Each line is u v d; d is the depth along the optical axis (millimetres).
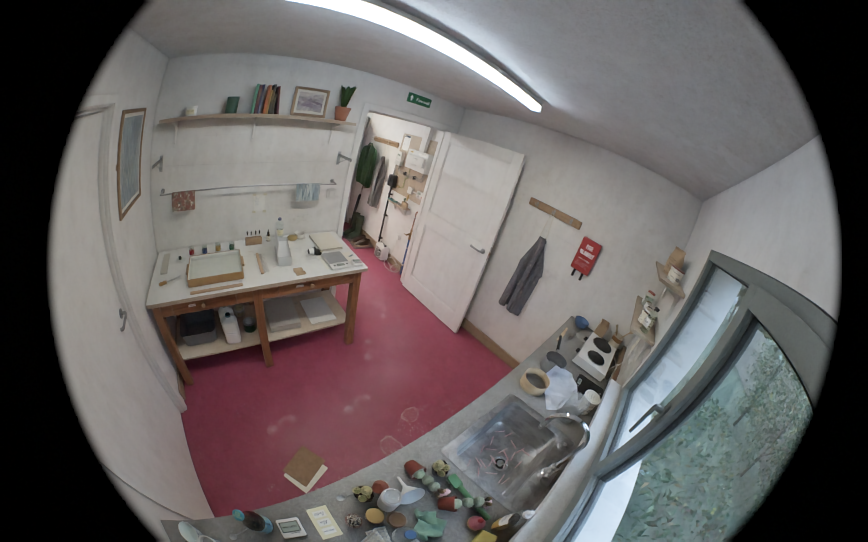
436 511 629
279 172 1757
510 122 2366
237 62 998
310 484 1097
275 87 1236
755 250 338
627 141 1240
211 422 1080
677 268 1062
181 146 1013
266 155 1602
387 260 4032
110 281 419
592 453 775
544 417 1142
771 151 202
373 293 3200
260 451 1130
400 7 563
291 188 1906
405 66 1407
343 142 2023
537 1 368
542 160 2220
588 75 686
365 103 1931
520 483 830
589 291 2083
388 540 475
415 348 2605
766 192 289
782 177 180
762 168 305
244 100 1227
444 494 670
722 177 663
